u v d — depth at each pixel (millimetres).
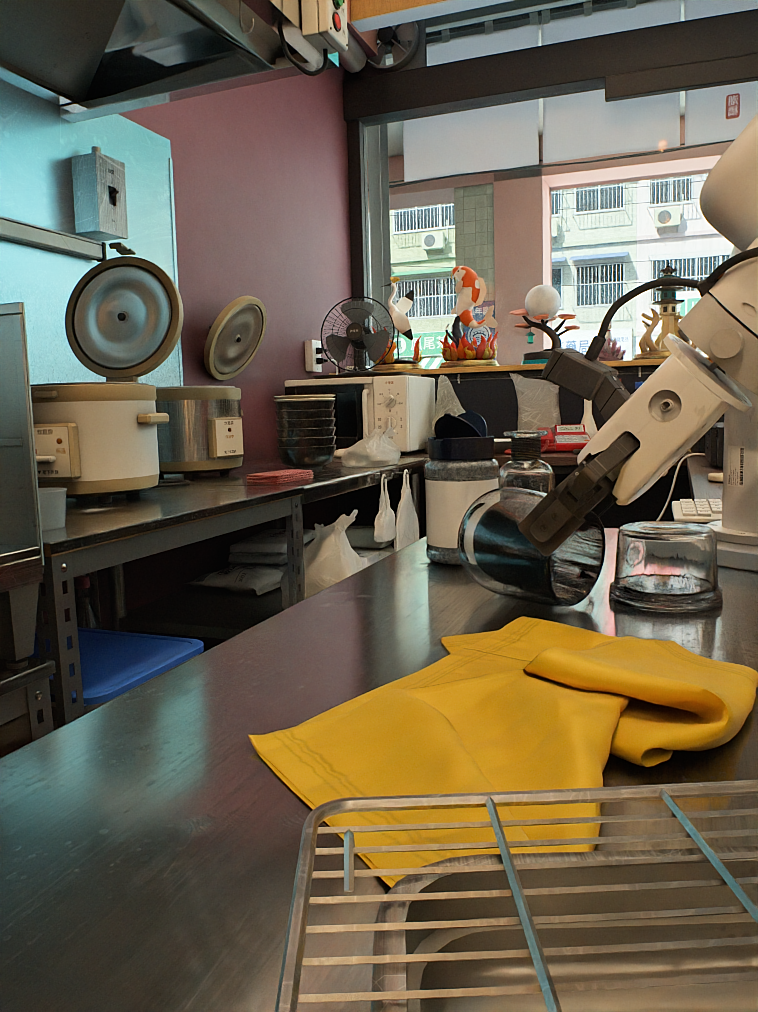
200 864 268
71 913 241
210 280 2384
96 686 1168
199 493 1560
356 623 573
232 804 310
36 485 952
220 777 333
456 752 315
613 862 202
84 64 1676
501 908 206
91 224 1818
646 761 327
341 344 2795
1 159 1627
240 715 402
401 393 2597
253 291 2626
